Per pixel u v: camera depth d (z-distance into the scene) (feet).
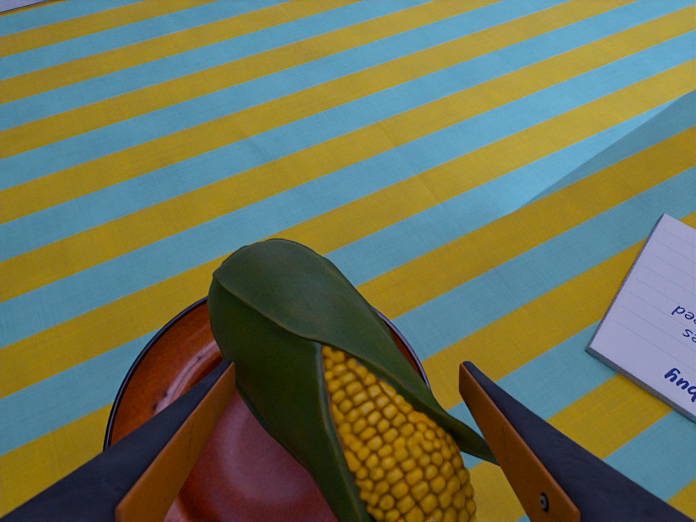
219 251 1.166
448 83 1.520
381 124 1.413
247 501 0.856
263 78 1.504
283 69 1.529
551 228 1.234
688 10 1.780
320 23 1.664
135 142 1.344
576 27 1.701
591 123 1.444
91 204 1.227
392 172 1.317
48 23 1.615
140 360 0.776
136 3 1.691
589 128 1.433
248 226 1.207
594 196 1.295
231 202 1.245
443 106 1.463
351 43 1.611
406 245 1.193
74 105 1.414
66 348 1.026
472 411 0.494
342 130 1.395
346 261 1.163
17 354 1.016
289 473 0.885
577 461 0.324
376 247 1.187
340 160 1.334
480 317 1.096
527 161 1.355
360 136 1.385
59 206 1.221
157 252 1.159
